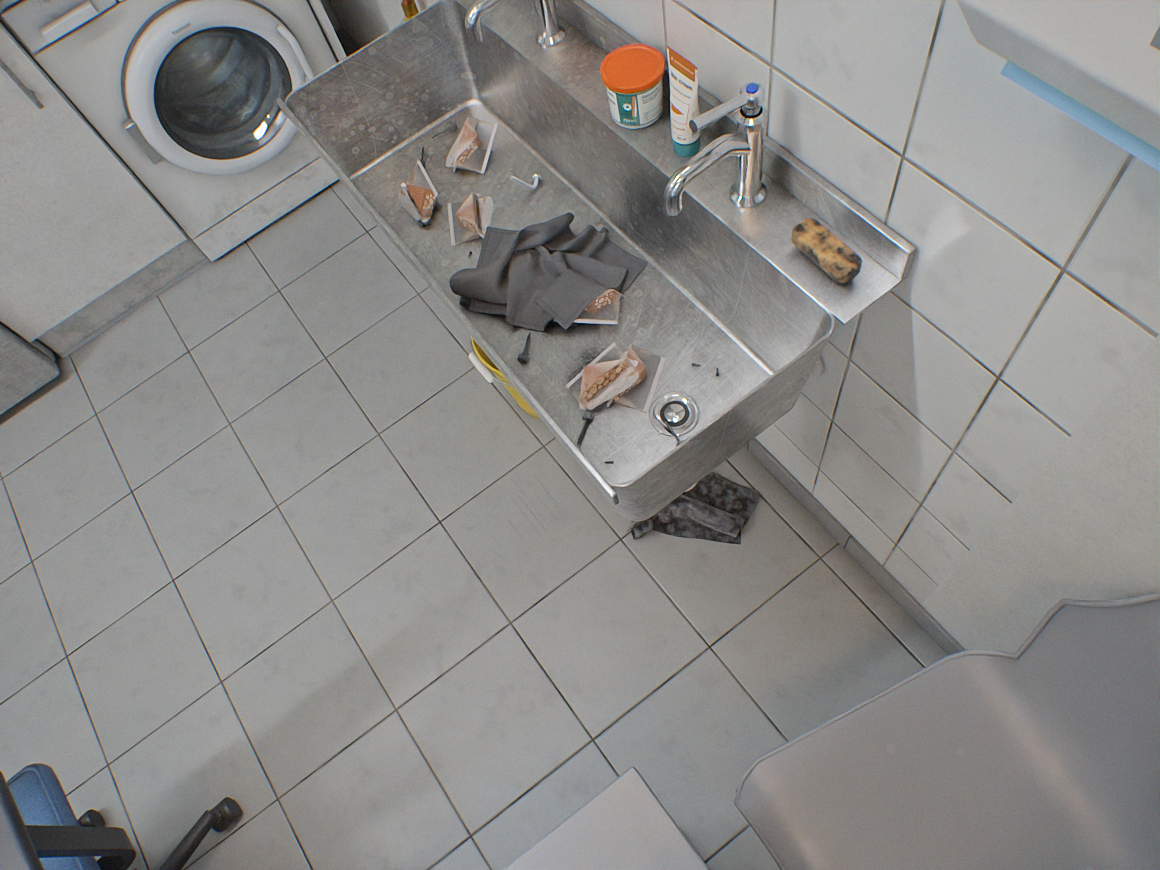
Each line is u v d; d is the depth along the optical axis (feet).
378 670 5.623
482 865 4.967
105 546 6.448
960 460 3.577
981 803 3.401
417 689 5.519
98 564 6.385
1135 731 3.086
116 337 7.428
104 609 6.198
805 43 2.751
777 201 3.323
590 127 3.822
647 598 5.529
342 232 7.516
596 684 5.334
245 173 7.116
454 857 5.013
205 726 5.653
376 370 6.753
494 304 4.042
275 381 6.883
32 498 6.784
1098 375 2.556
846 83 2.706
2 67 5.228
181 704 5.754
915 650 5.090
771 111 3.159
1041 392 2.840
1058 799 3.346
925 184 2.690
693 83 3.157
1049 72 1.648
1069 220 2.282
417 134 4.741
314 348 6.968
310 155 7.381
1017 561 3.691
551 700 5.337
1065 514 3.159
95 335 7.472
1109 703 3.147
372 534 6.092
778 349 3.519
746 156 3.110
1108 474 2.802
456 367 6.629
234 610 6.009
